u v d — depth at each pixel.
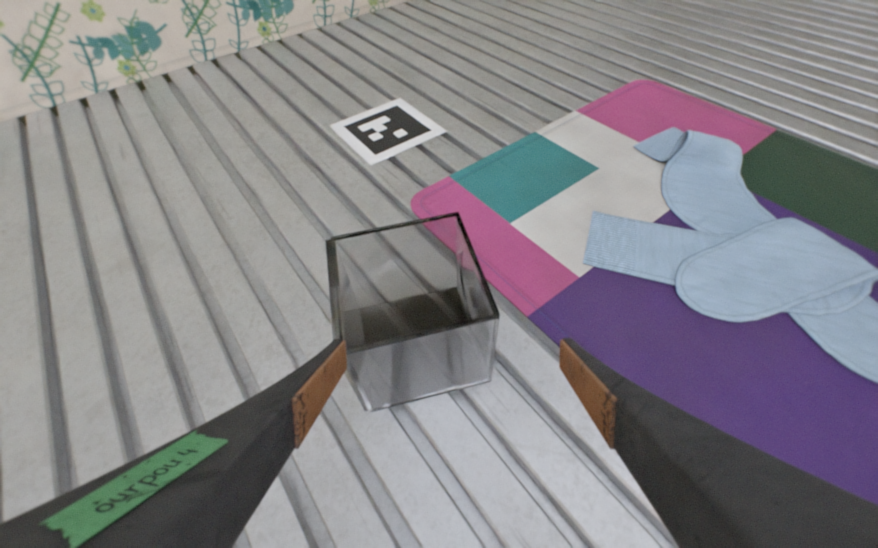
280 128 0.460
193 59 0.565
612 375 0.119
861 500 0.066
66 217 0.365
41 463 0.227
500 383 0.247
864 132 0.400
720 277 0.284
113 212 0.366
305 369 0.127
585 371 0.127
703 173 0.361
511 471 0.215
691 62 0.514
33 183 0.421
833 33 0.550
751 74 0.485
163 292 0.304
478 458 0.220
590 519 0.199
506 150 0.400
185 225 0.351
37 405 0.250
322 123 0.452
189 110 0.508
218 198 0.373
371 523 0.202
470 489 0.210
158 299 0.315
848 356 0.244
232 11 0.559
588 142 0.404
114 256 0.330
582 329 0.266
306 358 0.276
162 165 0.411
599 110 0.442
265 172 0.397
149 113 0.483
